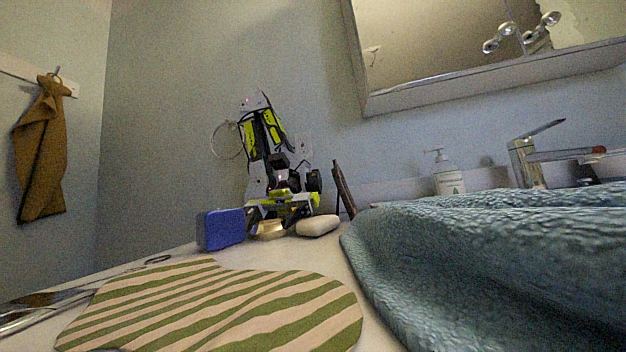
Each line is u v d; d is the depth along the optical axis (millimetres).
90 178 770
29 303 113
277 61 643
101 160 805
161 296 115
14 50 605
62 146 649
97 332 83
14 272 547
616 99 406
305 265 145
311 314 79
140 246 691
